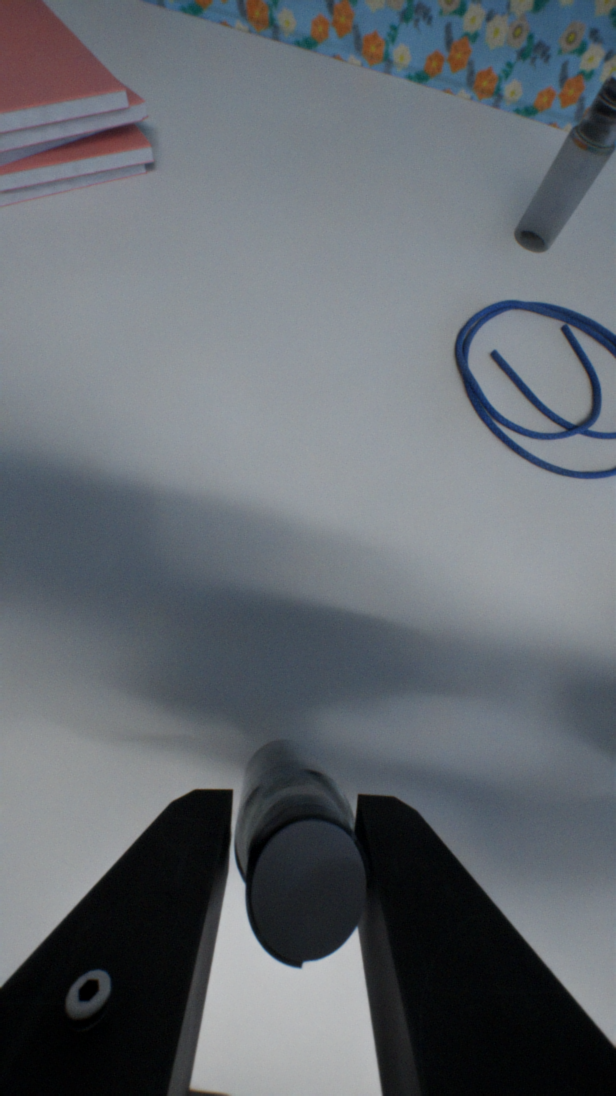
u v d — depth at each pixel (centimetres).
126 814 16.1
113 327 24.5
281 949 7.6
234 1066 13.9
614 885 17.6
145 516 20.6
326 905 8.0
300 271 28.5
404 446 24.4
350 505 22.4
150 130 32.0
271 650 19.1
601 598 22.6
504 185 36.3
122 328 24.6
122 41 36.3
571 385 28.3
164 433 22.4
